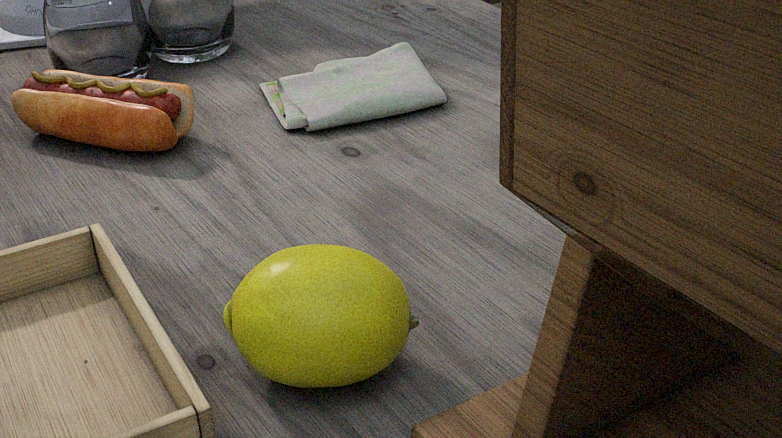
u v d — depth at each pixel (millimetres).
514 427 435
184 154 757
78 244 593
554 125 282
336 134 776
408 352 532
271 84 858
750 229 230
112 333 551
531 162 298
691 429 442
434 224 648
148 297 589
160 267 618
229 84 877
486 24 984
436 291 581
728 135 227
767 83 213
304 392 507
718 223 239
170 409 493
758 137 220
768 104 215
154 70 916
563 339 406
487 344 535
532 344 533
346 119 778
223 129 794
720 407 453
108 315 566
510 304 566
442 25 988
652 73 242
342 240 636
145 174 731
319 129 775
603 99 261
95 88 765
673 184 248
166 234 653
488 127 774
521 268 598
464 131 770
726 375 473
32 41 982
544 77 280
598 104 263
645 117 249
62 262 593
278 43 964
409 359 527
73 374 521
